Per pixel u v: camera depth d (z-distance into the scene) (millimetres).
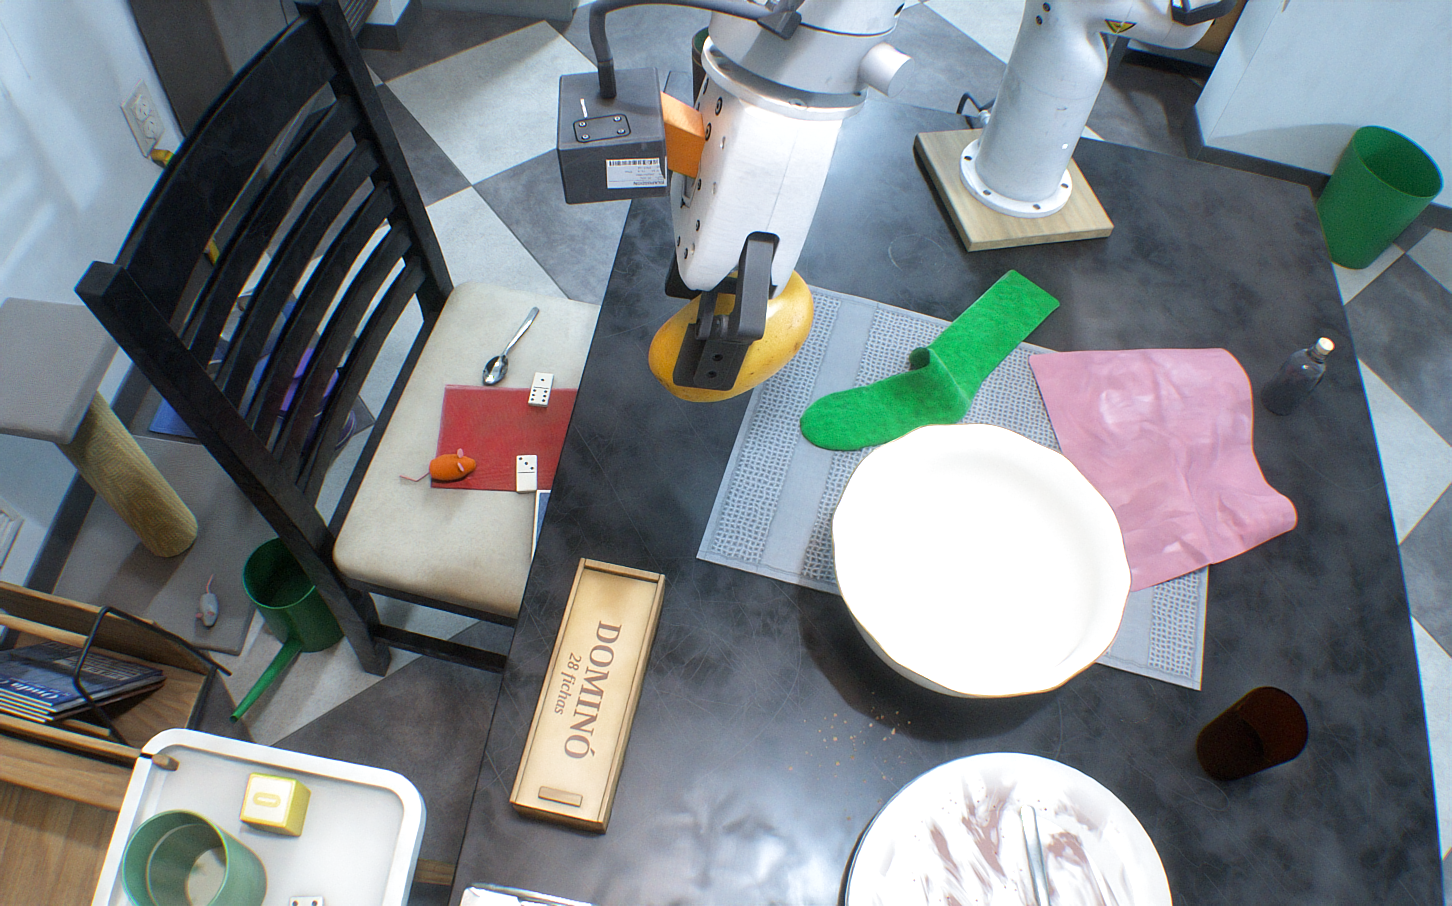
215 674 1514
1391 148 2042
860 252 1038
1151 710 798
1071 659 716
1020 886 711
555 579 831
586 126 431
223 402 918
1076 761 773
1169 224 1096
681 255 478
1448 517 1802
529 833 723
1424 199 1903
